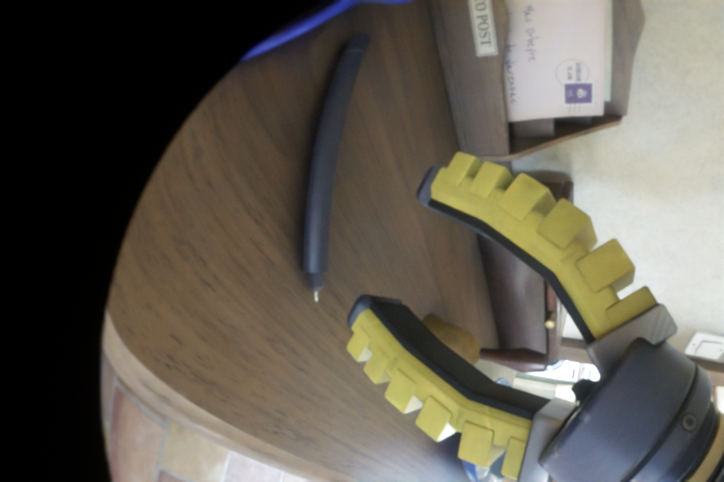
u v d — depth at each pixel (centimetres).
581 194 41.6
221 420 8.9
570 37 15.7
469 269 31.4
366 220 15.5
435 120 18.7
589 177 38.8
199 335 7.5
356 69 9.1
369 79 11.3
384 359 9.7
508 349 24.8
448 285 27.5
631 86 26.3
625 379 6.8
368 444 19.5
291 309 12.0
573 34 15.4
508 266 34.0
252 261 9.3
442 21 12.8
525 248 8.2
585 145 34.7
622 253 7.5
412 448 25.7
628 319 7.6
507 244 8.4
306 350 13.3
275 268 10.6
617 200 41.1
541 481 8.6
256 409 10.7
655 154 33.4
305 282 12.4
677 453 6.5
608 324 7.8
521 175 7.8
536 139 24.6
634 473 6.8
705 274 48.6
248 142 6.8
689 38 18.5
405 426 24.1
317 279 12.2
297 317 12.4
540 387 415.4
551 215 7.8
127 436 28.8
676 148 31.8
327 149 10.1
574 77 19.0
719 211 37.8
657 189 37.9
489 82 17.6
